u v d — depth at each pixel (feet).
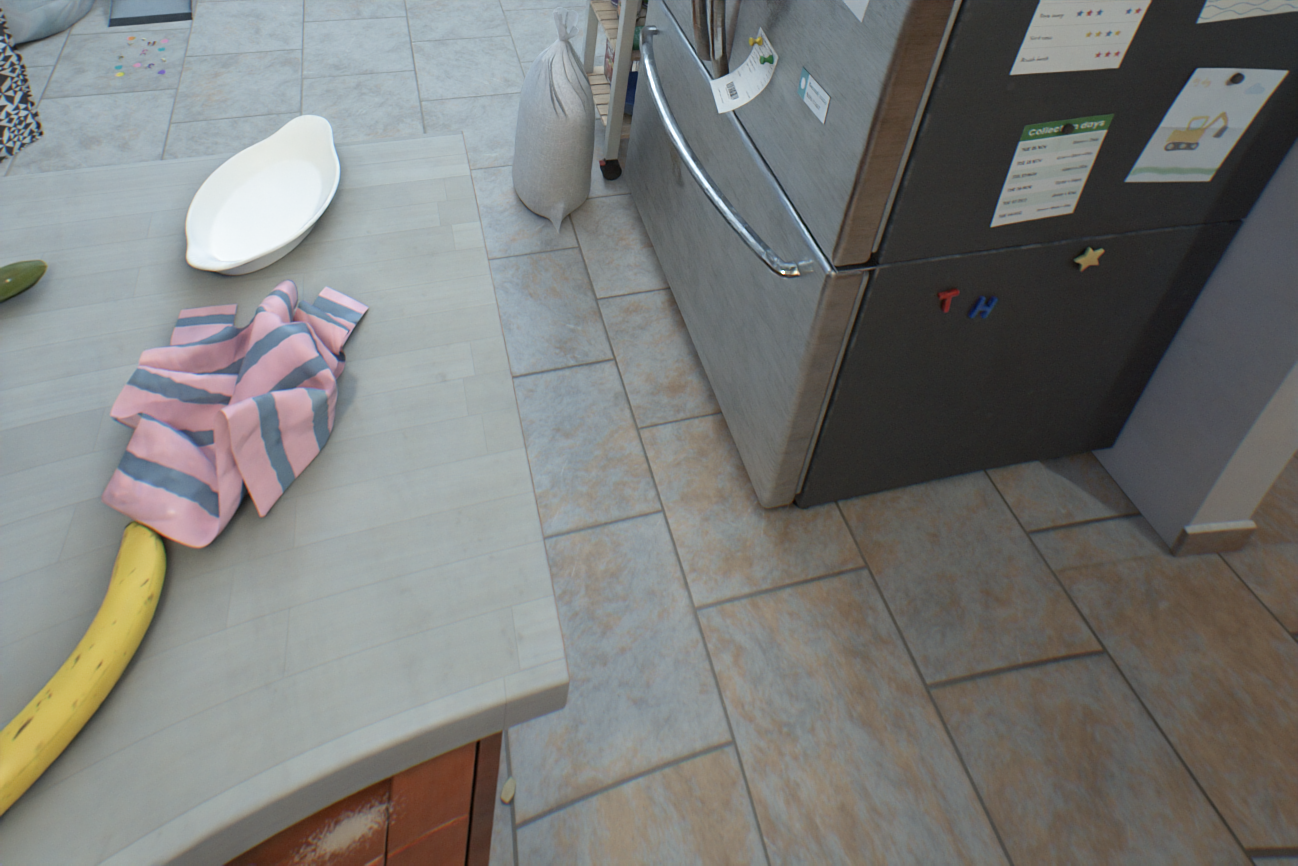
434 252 3.429
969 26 3.916
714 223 5.970
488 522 2.600
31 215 3.422
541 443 6.085
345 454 2.729
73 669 2.201
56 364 2.914
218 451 2.488
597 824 4.597
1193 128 4.701
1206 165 4.897
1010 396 5.614
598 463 6.006
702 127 6.077
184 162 3.728
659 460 6.068
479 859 2.729
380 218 3.554
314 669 2.292
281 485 2.602
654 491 5.886
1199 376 5.689
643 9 8.436
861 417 5.294
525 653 2.346
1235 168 4.978
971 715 5.138
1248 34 4.429
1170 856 4.958
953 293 4.861
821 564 5.625
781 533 5.752
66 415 2.778
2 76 7.705
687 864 4.548
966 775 4.955
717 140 5.839
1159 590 5.836
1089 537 6.012
